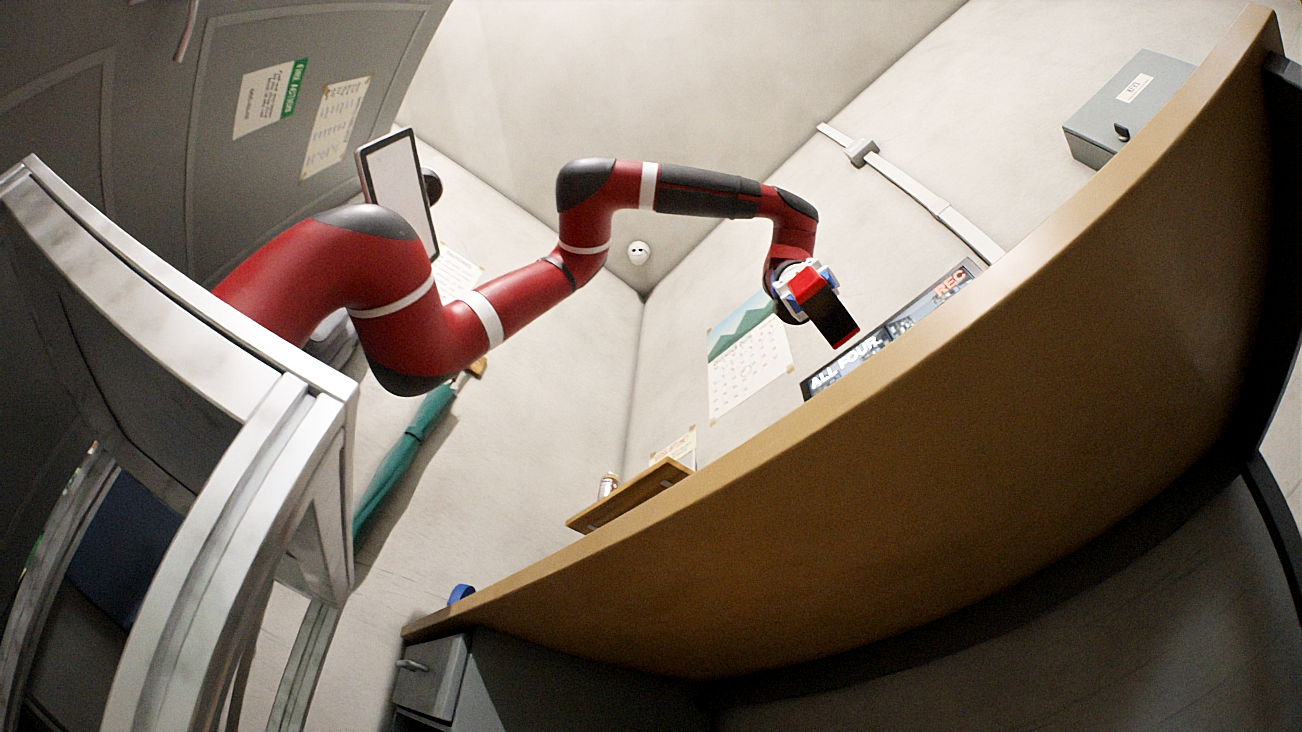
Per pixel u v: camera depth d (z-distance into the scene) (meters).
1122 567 0.248
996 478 0.221
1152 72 0.268
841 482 0.229
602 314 1.963
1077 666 0.259
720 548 0.289
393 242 0.466
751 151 1.748
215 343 0.158
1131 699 0.170
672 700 0.622
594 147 1.802
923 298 0.698
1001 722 0.299
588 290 1.999
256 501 0.136
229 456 0.137
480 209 1.793
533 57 1.523
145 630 0.072
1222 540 0.147
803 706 0.545
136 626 0.070
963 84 0.923
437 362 0.586
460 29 1.420
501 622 0.487
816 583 0.328
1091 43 0.477
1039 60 0.652
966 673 0.381
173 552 0.098
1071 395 0.168
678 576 0.327
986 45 0.874
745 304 1.404
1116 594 0.260
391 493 0.881
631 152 1.807
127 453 0.305
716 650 0.492
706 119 1.673
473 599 0.476
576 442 1.431
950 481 0.224
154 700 0.061
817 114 1.586
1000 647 0.364
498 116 1.711
